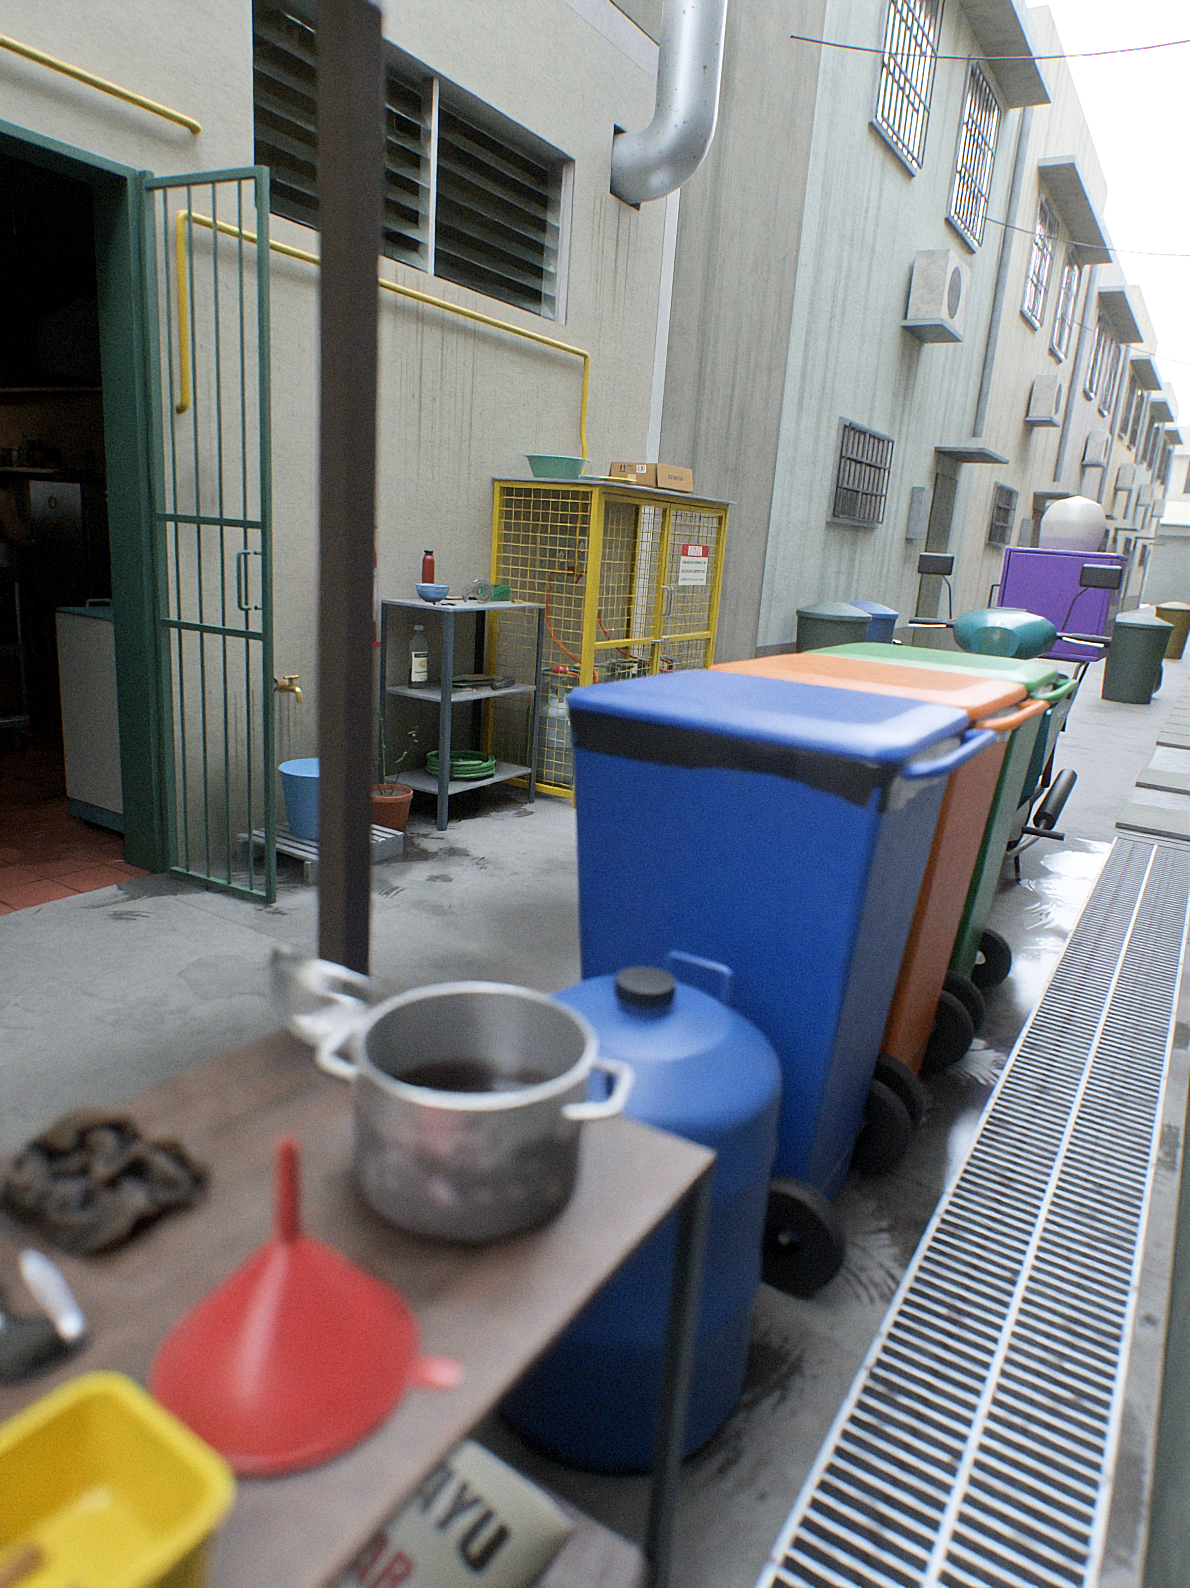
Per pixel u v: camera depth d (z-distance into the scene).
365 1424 0.626
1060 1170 2.109
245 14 3.071
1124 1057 2.609
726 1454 1.385
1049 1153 2.178
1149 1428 1.479
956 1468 1.398
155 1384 0.643
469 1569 0.911
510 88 4.105
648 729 1.611
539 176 4.996
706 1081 1.258
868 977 1.681
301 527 3.628
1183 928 3.604
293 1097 0.984
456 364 4.145
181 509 3.207
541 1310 0.739
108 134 2.796
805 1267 1.659
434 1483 0.959
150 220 2.871
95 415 8.024
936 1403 1.503
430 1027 0.950
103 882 3.276
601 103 4.626
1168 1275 1.806
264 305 2.728
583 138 4.564
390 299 3.778
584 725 1.675
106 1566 0.537
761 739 1.502
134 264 2.916
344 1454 0.614
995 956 2.885
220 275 3.167
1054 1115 2.317
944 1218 1.923
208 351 3.182
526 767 4.589
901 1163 2.079
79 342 6.885
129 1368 0.663
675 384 5.676
